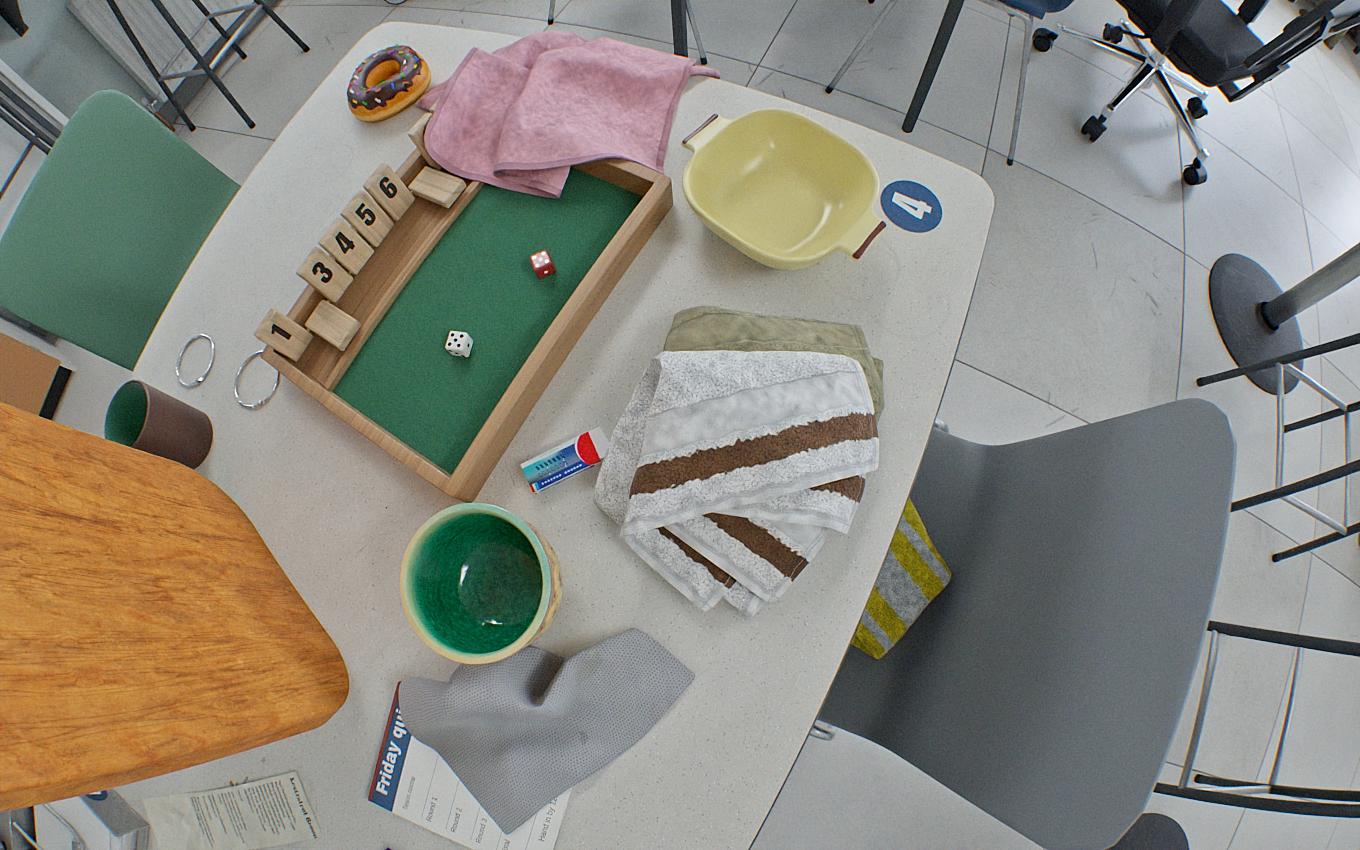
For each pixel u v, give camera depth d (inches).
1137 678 13.57
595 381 17.72
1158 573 14.54
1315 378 44.38
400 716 15.47
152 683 8.55
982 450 27.40
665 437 14.39
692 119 19.91
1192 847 34.87
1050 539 20.55
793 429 14.61
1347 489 31.38
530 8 61.07
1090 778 13.32
